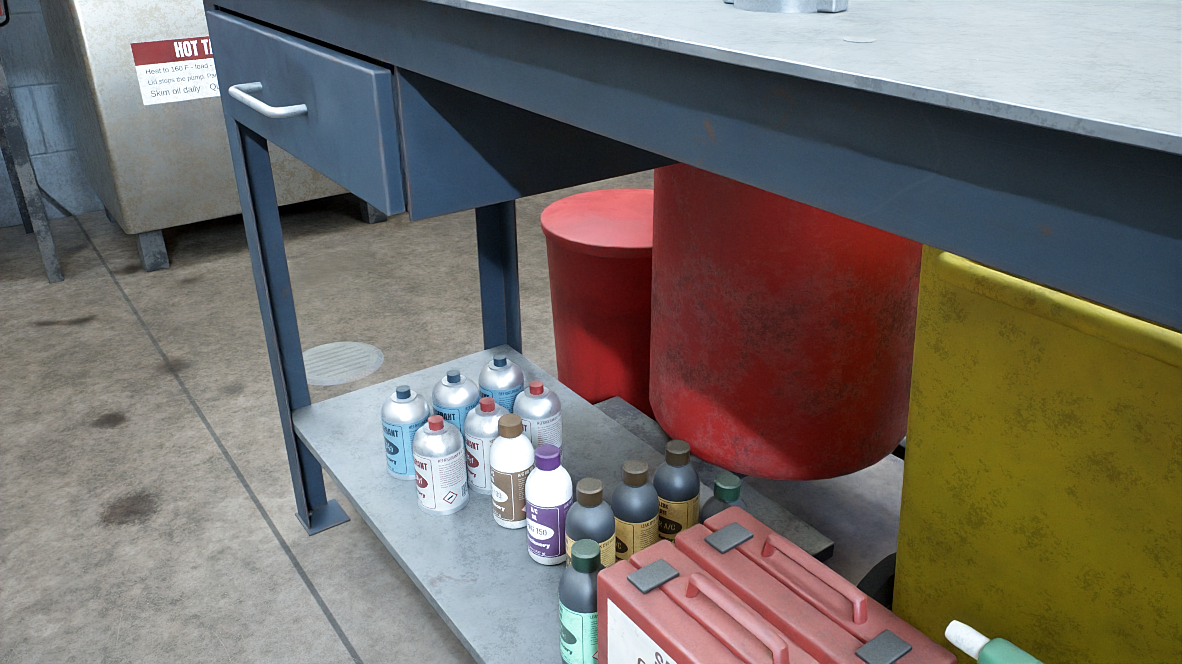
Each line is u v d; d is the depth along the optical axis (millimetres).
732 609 761
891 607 1138
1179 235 287
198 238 2709
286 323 1381
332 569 1400
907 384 1262
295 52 878
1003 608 966
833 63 352
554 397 1256
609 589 828
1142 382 767
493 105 807
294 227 2789
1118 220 301
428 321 2187
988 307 867
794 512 1518
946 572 1016
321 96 851
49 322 2197
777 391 1198
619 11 495
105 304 2289
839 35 414
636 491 1035
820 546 1204
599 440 1353
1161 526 793
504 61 591
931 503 1003
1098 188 304
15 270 2495
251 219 1253
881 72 335
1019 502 907
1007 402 882
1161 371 751
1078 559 871
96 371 1974
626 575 835
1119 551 833
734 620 784
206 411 1822
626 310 1541
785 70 361
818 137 395
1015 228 332
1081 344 801
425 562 1114
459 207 824
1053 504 875
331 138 859
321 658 1240
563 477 1070
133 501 1558
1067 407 831
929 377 951
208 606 1331
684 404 1290
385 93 754
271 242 1323
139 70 2262
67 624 1300
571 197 1698
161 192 2393
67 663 1235
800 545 1206
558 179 877
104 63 2213
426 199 802
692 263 1192
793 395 1196
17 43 2659
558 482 1063
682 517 1082
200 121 2387
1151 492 790
